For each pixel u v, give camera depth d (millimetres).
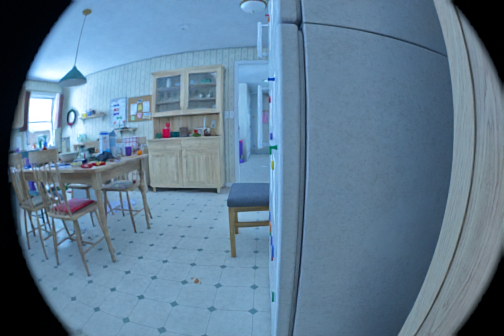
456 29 238
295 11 461
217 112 3359
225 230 2151
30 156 916
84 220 2057
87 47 2198
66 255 1283
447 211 340
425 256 579
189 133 3545
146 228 2079
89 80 3436
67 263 1183
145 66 3436
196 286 1272
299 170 531
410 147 517
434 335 279
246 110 6649
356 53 477
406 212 549
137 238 1841
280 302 597
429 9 435
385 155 521
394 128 509
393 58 476
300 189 548
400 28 457
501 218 191
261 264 1567
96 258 1377
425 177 531
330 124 509
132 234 1908
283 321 613
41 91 2722
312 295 593
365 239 561
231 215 1601
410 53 471
